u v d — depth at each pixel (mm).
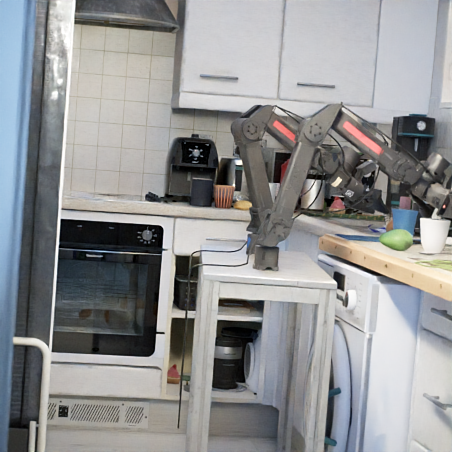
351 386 3553
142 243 5057
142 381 5100
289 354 3948
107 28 5534
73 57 5522
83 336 5053
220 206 5107
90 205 4993
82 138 5555
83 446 4872
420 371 3360
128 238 5047
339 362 3531
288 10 5330
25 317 3331
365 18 5381
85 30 5521
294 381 3955
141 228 5051
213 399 5169
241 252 3787
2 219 951
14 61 943
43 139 3310
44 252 3334
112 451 4829
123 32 5545
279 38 5334
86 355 5058
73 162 5558
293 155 3287
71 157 5555
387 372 3414
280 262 3551
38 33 3271
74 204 4984
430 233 3450
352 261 3593
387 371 3413
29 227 3323
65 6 3291
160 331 5095
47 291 3343
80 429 5129
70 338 5046
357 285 3494
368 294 3389
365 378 3406
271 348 5167
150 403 5163
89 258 4981
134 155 5595
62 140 3317
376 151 3302
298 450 4901
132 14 5091
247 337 5476
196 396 3113
